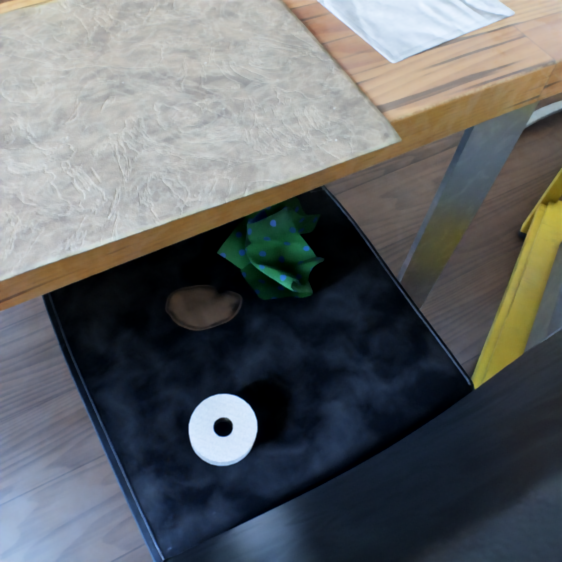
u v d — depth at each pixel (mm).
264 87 475
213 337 663
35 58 475
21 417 1057
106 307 669
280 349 662
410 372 654
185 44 499
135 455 584
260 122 451
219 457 567
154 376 631
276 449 593
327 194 805
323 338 674
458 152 682
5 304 395
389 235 1365
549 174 1522
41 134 426
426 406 631
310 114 460
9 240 371
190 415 609
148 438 593
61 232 377
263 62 493
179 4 533
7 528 947
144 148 426
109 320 661
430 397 637
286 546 169
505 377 379
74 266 401
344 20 538
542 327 999
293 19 532
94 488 997
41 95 450
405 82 494
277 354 658
